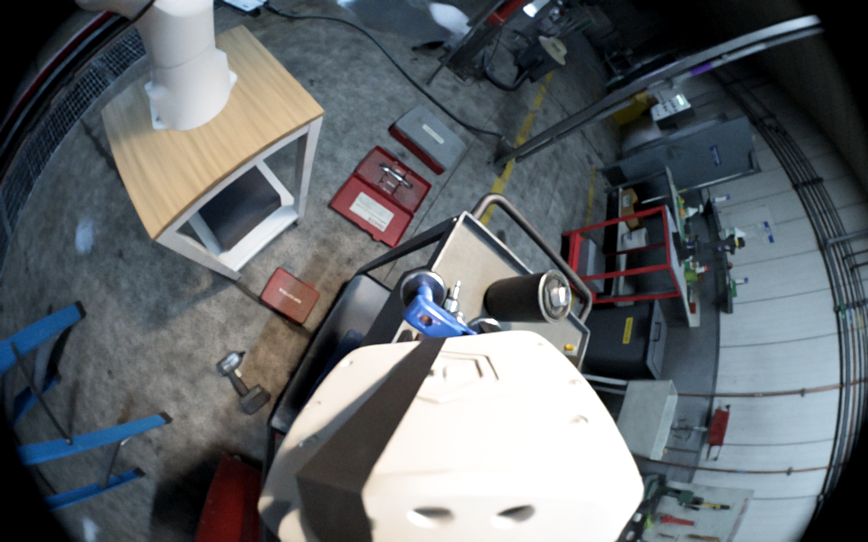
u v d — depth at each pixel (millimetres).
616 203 2947
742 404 825
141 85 204
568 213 2168
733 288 1216
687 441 1077
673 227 1286
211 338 806
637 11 3942
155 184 248
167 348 684
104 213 532
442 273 400
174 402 649
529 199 1889
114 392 463
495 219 1665
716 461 754
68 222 370
